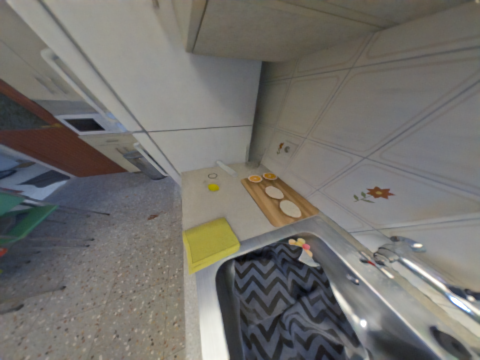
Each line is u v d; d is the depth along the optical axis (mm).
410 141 197
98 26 239
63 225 1162
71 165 1628
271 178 532
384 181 244
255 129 663
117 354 583
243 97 438
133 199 1460
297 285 333
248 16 155
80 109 1252
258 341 254
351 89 242
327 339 272
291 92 371
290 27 178
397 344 240
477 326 201
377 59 199
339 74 251
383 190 251
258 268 343
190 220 399
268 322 275
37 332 636
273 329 265
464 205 173
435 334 205
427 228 213
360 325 291
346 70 239
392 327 244
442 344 195
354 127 259
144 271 860
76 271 858
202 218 406
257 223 391
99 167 1769
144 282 809
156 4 205
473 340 204
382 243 287
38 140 1280
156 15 247
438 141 175
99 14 229
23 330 641
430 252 220
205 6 141
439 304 233
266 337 255
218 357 188
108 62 280
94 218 1230
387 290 255
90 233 1096
